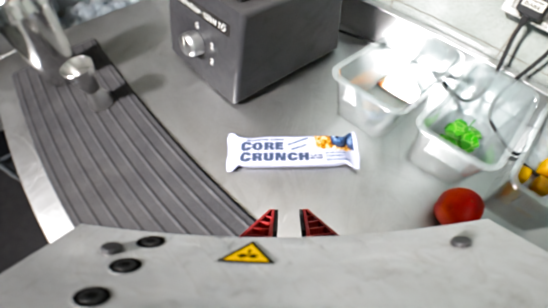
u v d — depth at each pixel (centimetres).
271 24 36.9
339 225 31.6
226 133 39.2
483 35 45.5
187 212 29.4
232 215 30.1
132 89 42.1
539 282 5.3
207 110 41.6
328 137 39.1
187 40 39.2
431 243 8.0
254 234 12.9
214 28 37.3
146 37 51.9
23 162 29.7
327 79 49.3
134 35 51.9
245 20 33.3
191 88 44.3
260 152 36.1
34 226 83.5
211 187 32.3
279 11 36.4
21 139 32.0
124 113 38.0
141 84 43.4
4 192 89.5
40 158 30.1
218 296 5.1
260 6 34.2
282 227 30.6
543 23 35.1
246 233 12.9
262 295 5.4
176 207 29.7
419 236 8.6
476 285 5.6
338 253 7.5
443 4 47.1
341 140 39.1
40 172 29.4
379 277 6.3
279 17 37.1
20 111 35.3
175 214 29.0
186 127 38.9
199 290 5.3
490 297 5.0
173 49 48.8
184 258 6.6
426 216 33.3
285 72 46.2
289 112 43.3
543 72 41.9
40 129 33.2
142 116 38.1
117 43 49.7
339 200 34.0
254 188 33.8
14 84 38.0
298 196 33.8
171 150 35.0
